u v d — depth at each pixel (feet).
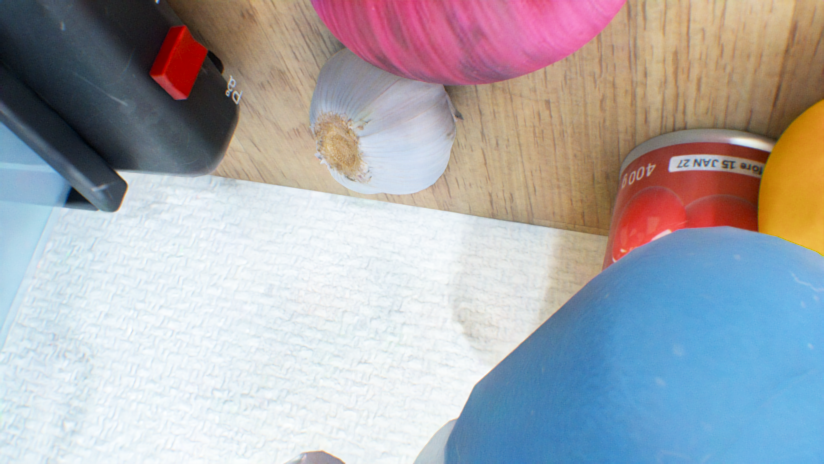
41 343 1.360
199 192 1.426
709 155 0.928
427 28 0.525
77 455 1.262
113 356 1.324
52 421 1.295
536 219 1.245
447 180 1.215
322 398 1.228
